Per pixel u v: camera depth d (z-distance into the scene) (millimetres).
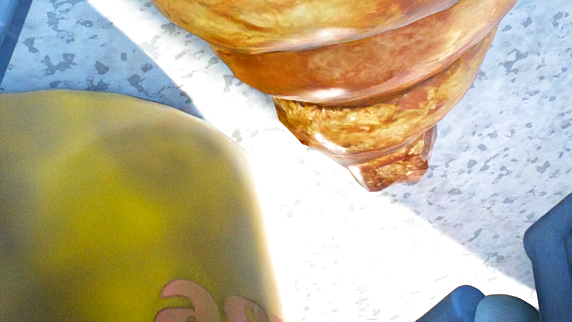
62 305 121
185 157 147
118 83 152
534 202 200
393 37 111
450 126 178
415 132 133
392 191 186
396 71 114
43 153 136
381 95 127
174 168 144
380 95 127
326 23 97
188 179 144
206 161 150
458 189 191
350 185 182
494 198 195
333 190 182
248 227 149
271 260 150
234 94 160
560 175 196
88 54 147
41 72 147
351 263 198
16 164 135
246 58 117
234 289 136
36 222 129
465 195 192
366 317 212
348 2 95
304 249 191
